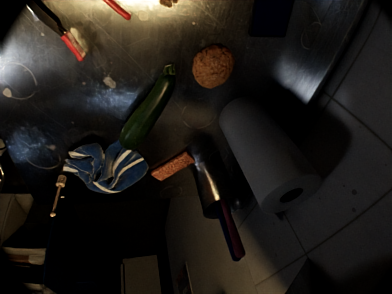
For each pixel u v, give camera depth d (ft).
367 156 1.047
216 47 1.124
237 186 2.272
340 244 1.179
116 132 1.397
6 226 4.236
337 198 1.225
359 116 1.091
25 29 0.820
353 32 1.034
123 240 9.049
